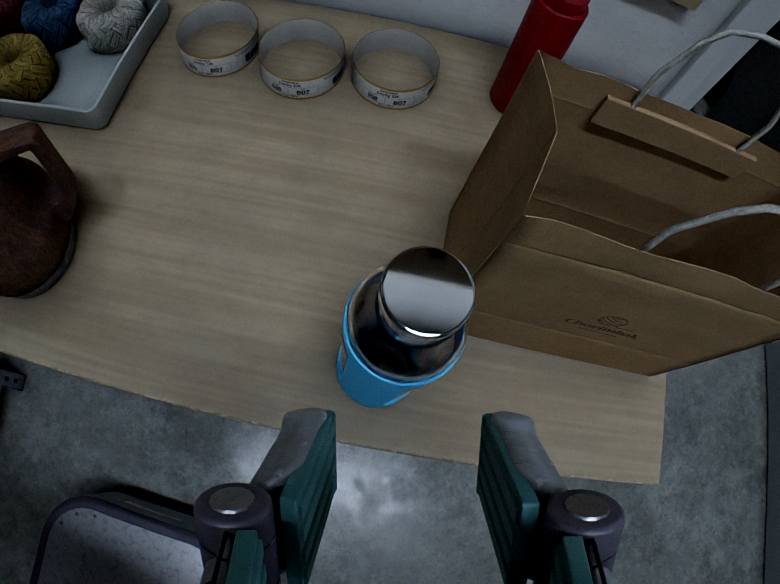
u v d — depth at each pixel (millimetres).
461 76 570
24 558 1002
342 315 462
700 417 1360
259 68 538
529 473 97
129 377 418
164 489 1123
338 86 542
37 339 414
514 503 91
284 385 435
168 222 468
